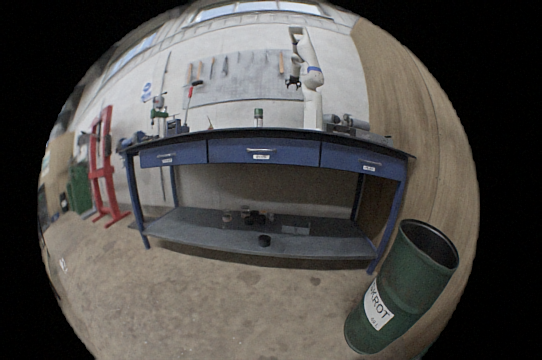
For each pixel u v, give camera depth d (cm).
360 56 67.7
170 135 73.9
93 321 28.4
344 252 90.6
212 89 112.0
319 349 47.2
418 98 29.8
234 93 112.3
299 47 43.0
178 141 74.9
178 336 51.1
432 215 41.5
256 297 81.5
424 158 44.9
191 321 61.7
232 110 120.7
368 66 66.2
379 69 53.5
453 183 22.4
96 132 117.3
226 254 119.1
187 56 95.0
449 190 26.5
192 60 98.1
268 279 95.5
